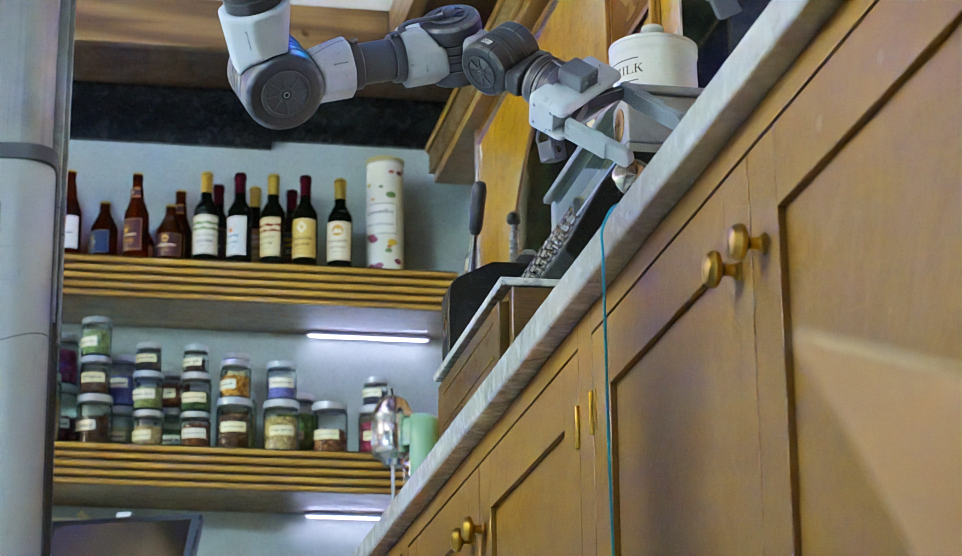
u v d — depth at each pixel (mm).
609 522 2597
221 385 5657
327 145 6098
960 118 1689
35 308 2175
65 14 2314
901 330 1786
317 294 5714
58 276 2315
